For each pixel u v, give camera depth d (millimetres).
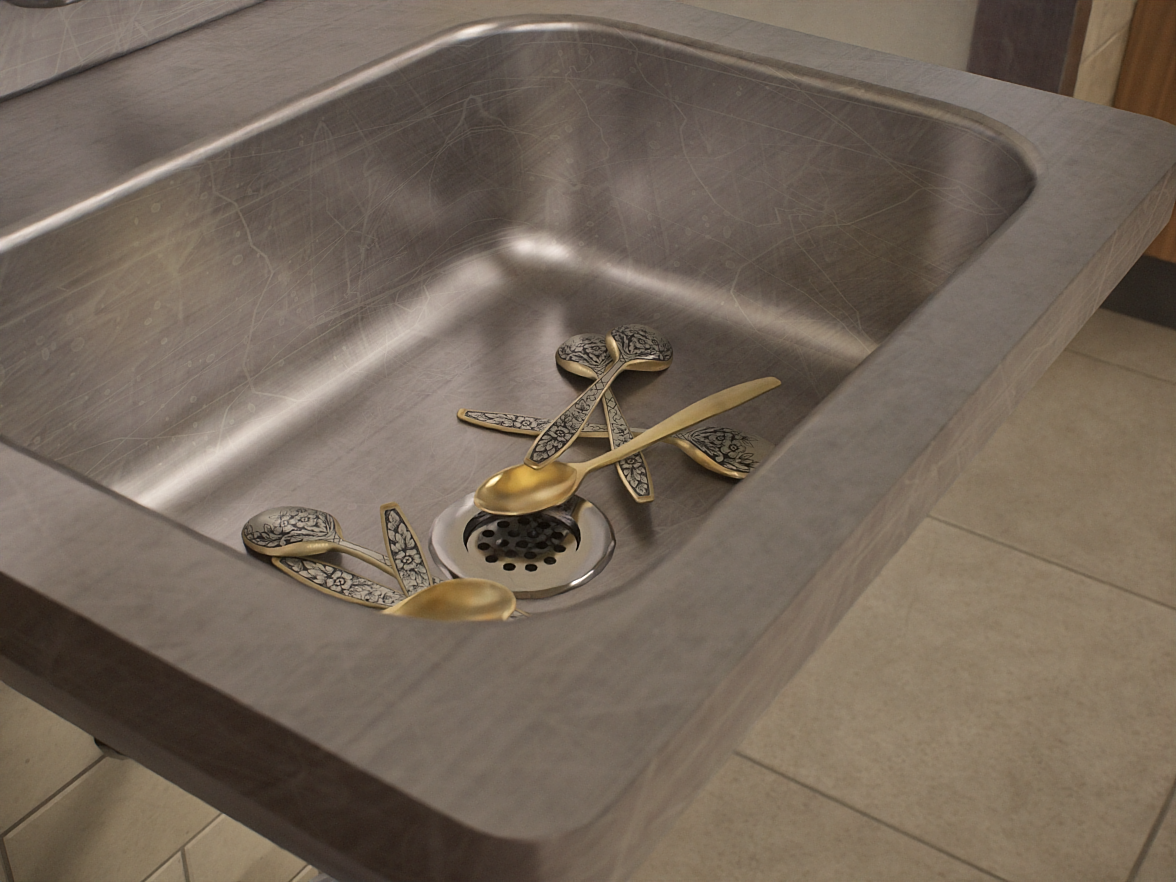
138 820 837
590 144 709
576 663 346
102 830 815
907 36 2040
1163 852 1426
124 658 353
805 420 429
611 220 725
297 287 631
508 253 732
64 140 563
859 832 1436
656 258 719
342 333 663
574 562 579
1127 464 1929
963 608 1698
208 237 579
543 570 581
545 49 686
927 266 644
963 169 614
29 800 760
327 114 612
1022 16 1828
